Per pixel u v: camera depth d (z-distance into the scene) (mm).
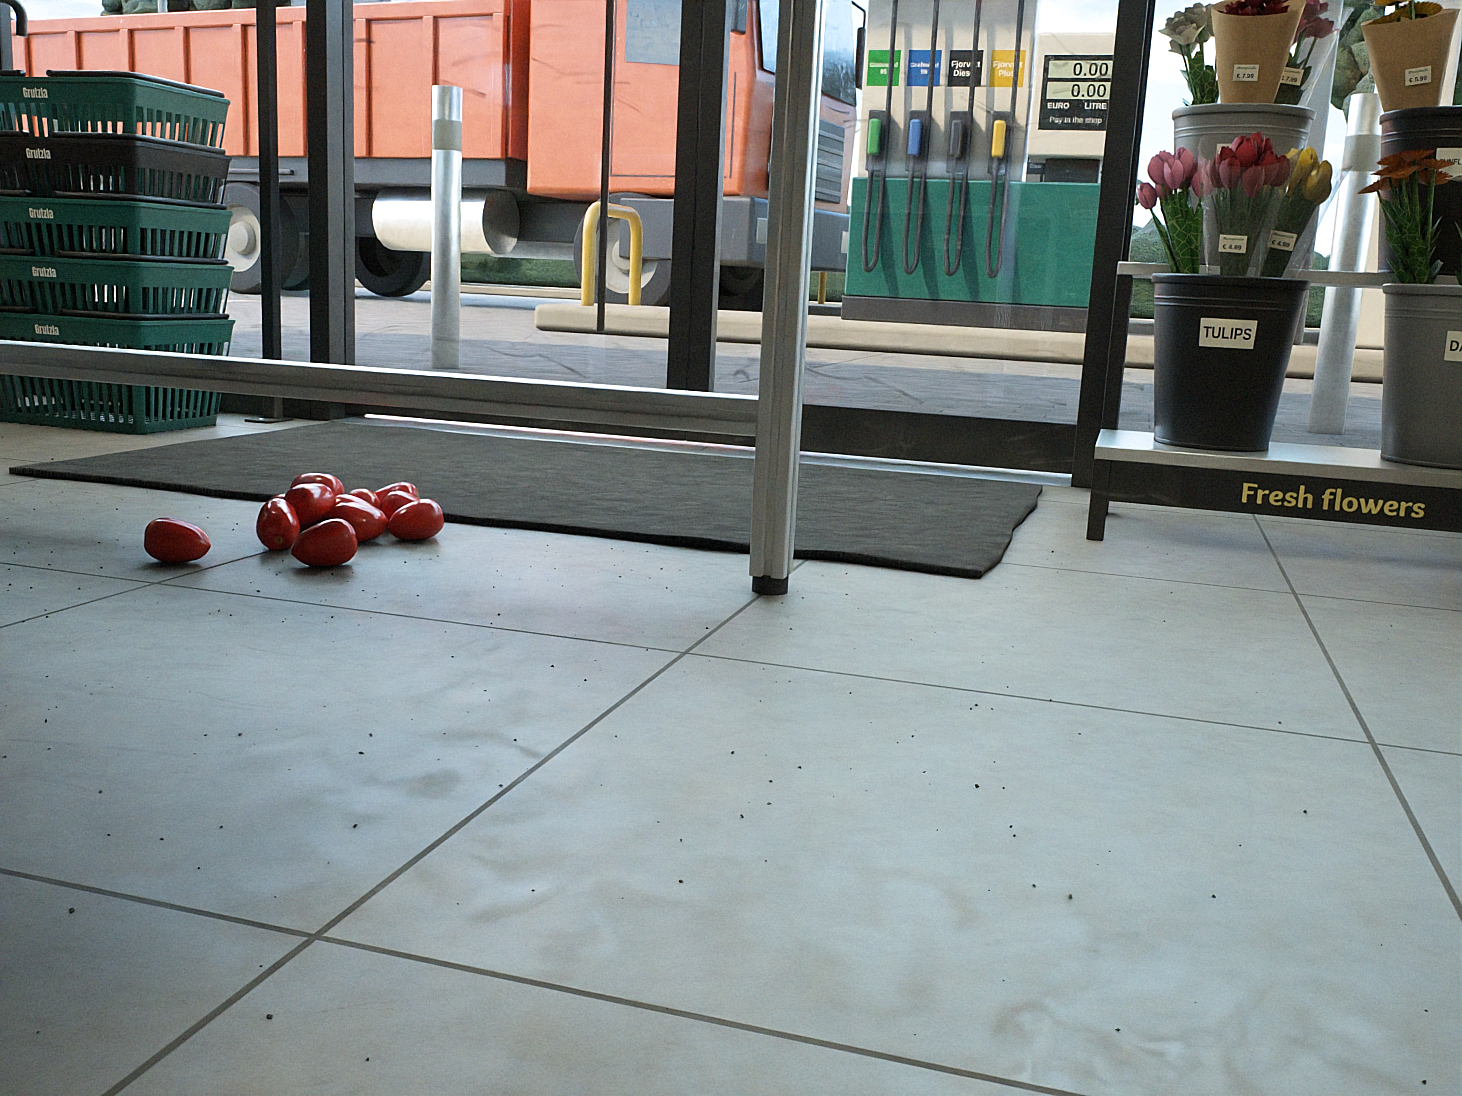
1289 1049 638
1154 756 1041
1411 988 702
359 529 1661
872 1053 617
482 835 833
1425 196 2055
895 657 1284
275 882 757
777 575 1507
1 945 674
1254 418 1937
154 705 1042
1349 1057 634
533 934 712
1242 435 1941
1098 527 1958
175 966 662
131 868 765
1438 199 2045
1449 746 1101
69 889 736
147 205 2486
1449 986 706
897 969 695
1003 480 2537
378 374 1609
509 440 2696
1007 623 1440
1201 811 933
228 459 2285
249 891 744
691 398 1500
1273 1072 618
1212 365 1919
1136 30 2346
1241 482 1890
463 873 780
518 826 850
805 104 1409
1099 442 1982
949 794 941
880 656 1285
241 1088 568
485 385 1571
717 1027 632
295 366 1640
